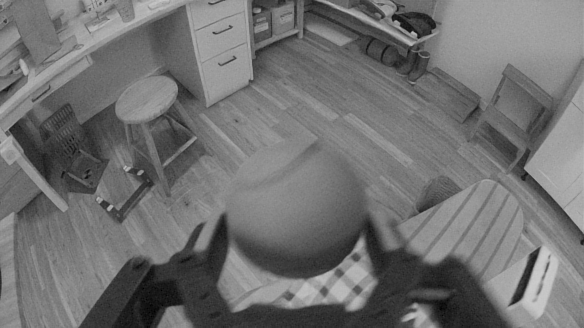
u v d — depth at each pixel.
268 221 0.124
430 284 0.106
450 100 1.716
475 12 1.426
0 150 0.853
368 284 0.348
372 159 1.561
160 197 1.432
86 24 1.100
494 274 0.346
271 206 0.124
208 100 1.685
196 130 1.404
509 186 1.475
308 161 0.131
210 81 1.600
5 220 0.364
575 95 0.907
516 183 1.487
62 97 1.509
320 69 1.976
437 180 1.292
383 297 0.085
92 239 1.294
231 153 1.578
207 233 0.132
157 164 1.293
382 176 1.504
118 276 0.099
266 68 1.980
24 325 0.281
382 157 1.569
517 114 1.604
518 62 1.389
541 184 1.338
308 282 0.350
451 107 1.719
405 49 2.074
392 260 0.110
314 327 0.083
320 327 0.083
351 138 1.637
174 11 1.252
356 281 0.351
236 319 0.078
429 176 1.507
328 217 0.125
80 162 1.554
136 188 1.460
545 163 1.262
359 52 2.113
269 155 0.137
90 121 1.751
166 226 1.348
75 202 1.407
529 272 0.209
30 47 0.842
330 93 1.838
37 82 0.852
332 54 2.085
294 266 0.131
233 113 1.739
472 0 1.385
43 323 1.020
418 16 1.670
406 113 1.758
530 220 1.350
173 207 1.403
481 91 1.758
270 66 1.993
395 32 1.651
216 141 1.623
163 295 0.109
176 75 1.863
